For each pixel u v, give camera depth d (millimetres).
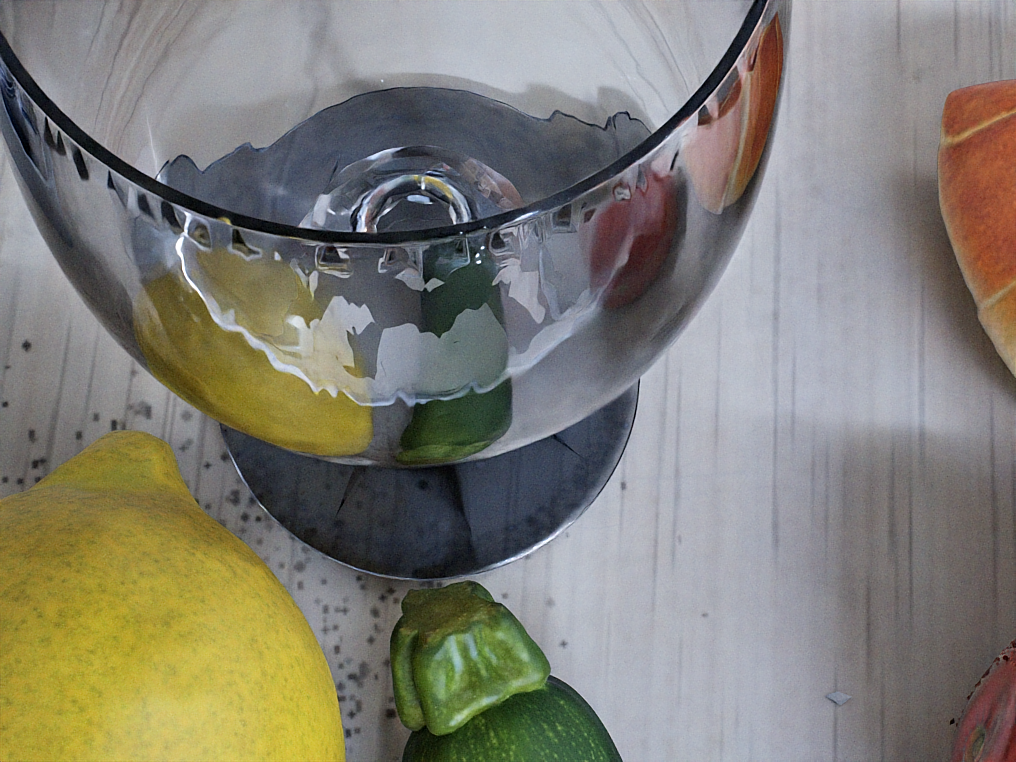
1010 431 326
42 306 321
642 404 323
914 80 347
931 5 353
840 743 306
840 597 314
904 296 333
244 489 313
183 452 314
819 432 323
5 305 320
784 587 314
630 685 307
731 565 315
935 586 316
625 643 309
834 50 348
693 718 306
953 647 313
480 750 268
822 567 316
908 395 327
